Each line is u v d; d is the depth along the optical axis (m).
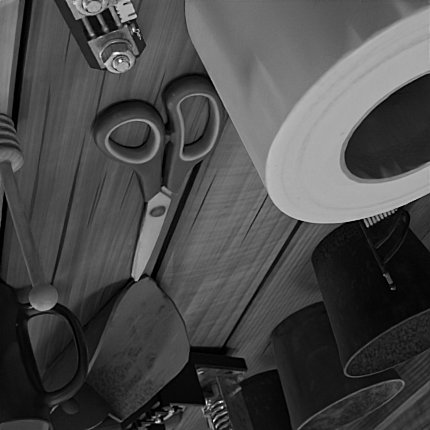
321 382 0.727
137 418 0.667
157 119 0.403
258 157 0.316
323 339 0.751
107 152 0.406
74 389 0.469
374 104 0.302
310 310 0.773
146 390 0.620
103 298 0.567
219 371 0.748
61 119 0.385
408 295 0.591
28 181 0.415
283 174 0.318
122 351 0.618
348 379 0.721
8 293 0.484
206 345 0.750
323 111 0.291
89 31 0.334
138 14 0.349
